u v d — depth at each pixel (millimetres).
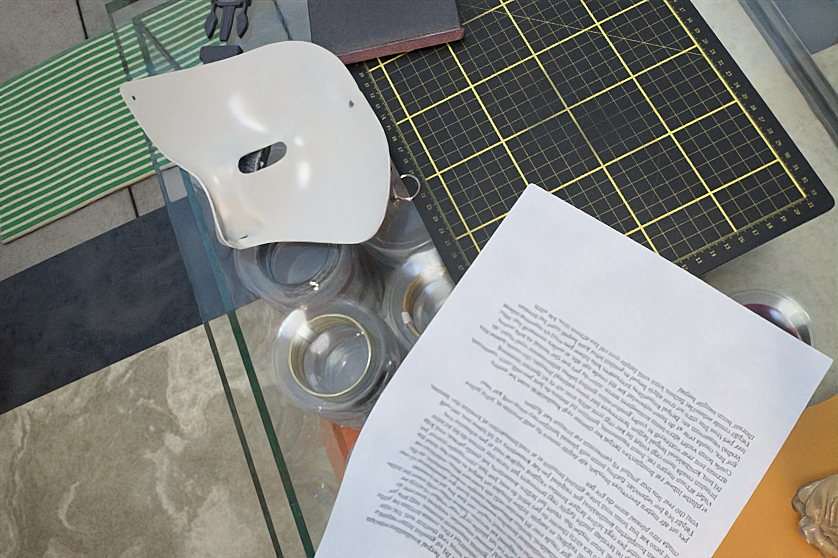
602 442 476
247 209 544
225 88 555
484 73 564
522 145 542
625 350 490
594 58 554
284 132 557
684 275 497
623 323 494
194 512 1475
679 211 511
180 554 1456
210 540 1455
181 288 1620
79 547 1489
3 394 1612
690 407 475
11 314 1665
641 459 469
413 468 474
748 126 521
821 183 502
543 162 536
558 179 530
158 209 1686
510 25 572
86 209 1714
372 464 485
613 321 495
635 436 474
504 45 568
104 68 1816
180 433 1526
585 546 460
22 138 1794
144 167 1713
